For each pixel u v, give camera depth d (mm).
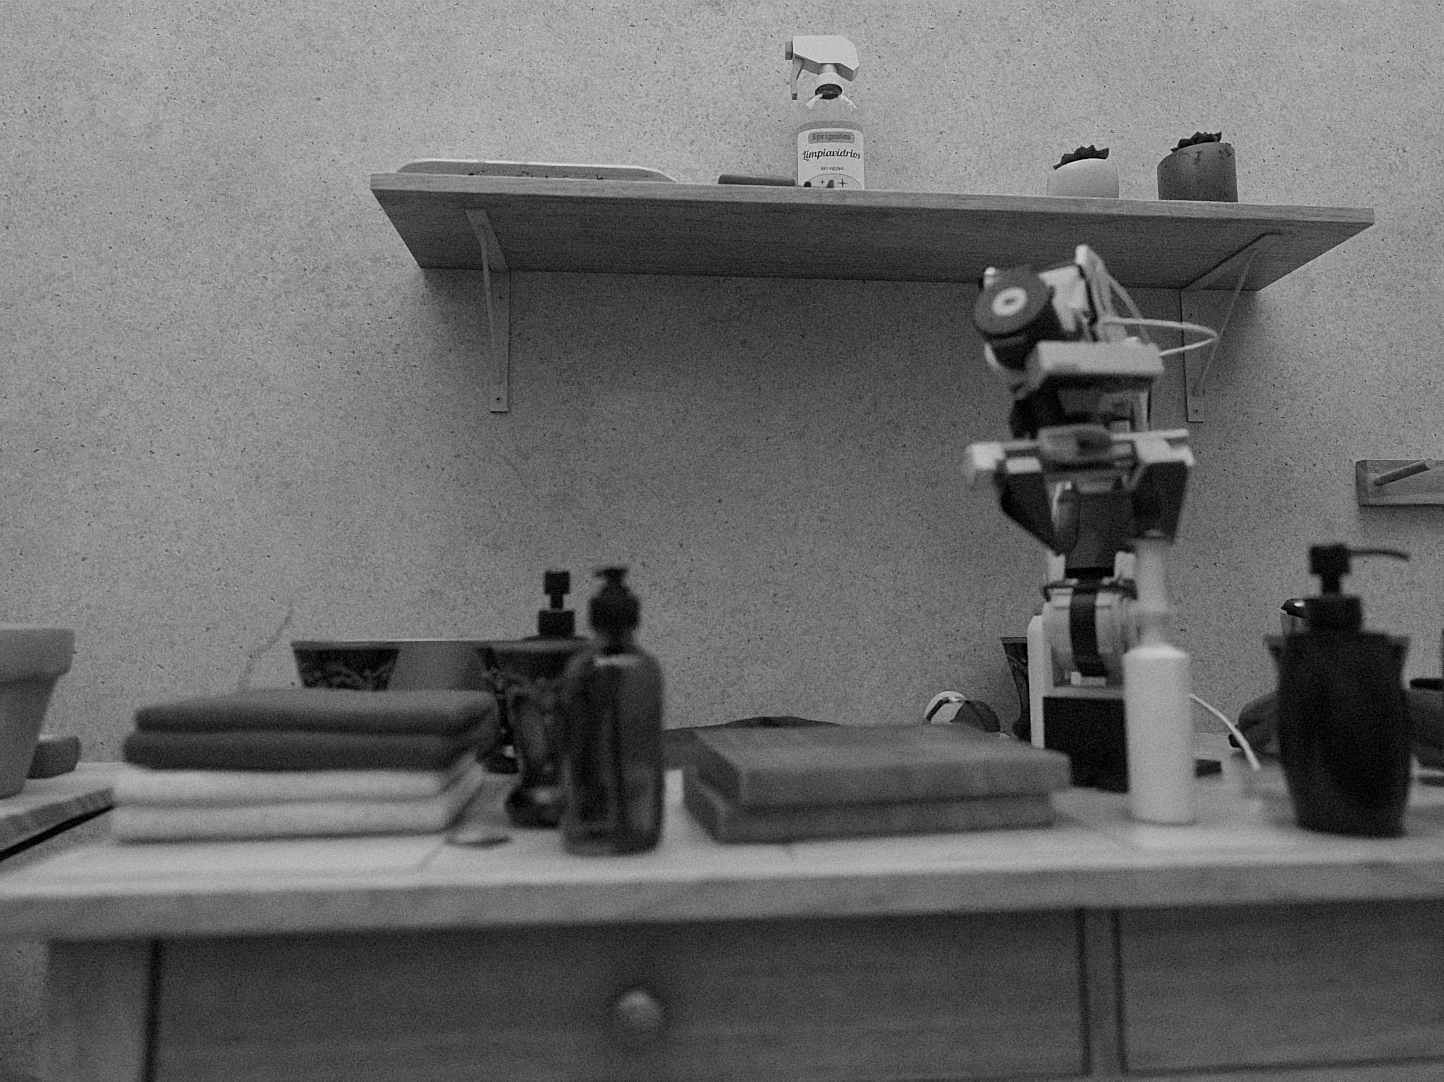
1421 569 1187
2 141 1095
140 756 546
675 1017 494
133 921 443
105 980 467
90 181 1098
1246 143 1229
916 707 1115
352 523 1082
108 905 443
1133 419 857
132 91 1114
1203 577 1162
